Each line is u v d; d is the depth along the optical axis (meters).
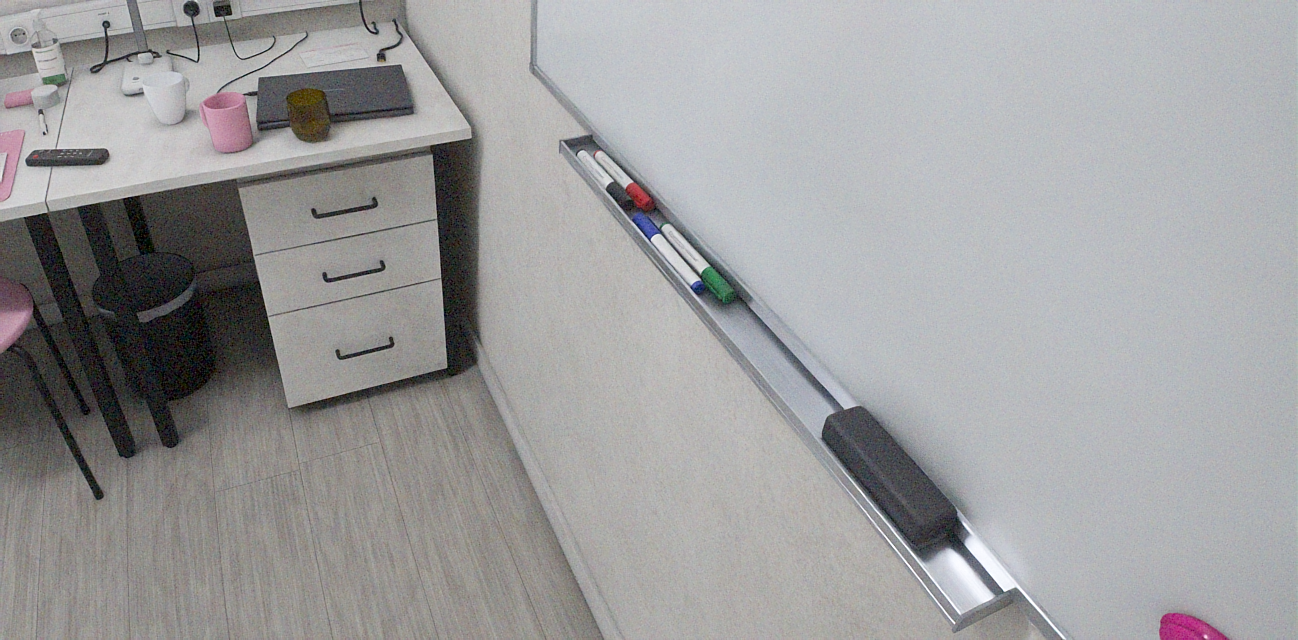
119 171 1.535
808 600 0.858
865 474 0.630
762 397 0.870
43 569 1.671
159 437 1.980
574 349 1.423
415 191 1.777
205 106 1.542
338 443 1.960
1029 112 0.479
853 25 0.611
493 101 1.590
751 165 0.776
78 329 1.697
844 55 0.628
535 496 1.830
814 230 0.706
